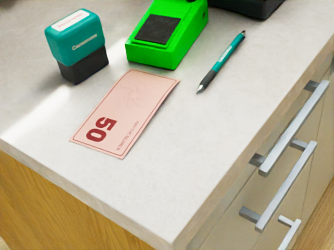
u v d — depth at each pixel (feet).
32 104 1.764
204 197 1.348
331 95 2.936
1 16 2.321
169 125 1.591
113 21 2.158
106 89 1.781
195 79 1.764
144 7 2.222
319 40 1.859
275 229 3.059
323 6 2.045
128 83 1.762
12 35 2.168
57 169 1.498
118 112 1.653
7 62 2.002
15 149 1.616
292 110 2.252
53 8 2.321
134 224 1.335
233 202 1.998
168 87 1.720
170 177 1.418
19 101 1.787
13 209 2.520
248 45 1.890
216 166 1.430
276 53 1.827
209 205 1.394
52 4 2.354
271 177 2.411
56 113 1.708
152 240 1.328
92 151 1.540
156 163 1.468
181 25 1.843
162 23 1.853
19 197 2.202
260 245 2.842
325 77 2.592
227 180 1.448
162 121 1.610
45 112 1.720
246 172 1.992
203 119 1.594
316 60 1.818
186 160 1.463
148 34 1.824
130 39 1.843
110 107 1.678
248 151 1.518
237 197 2.021
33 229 2.537
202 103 1.656
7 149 1.685
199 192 1.363
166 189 1.386
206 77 1.716
